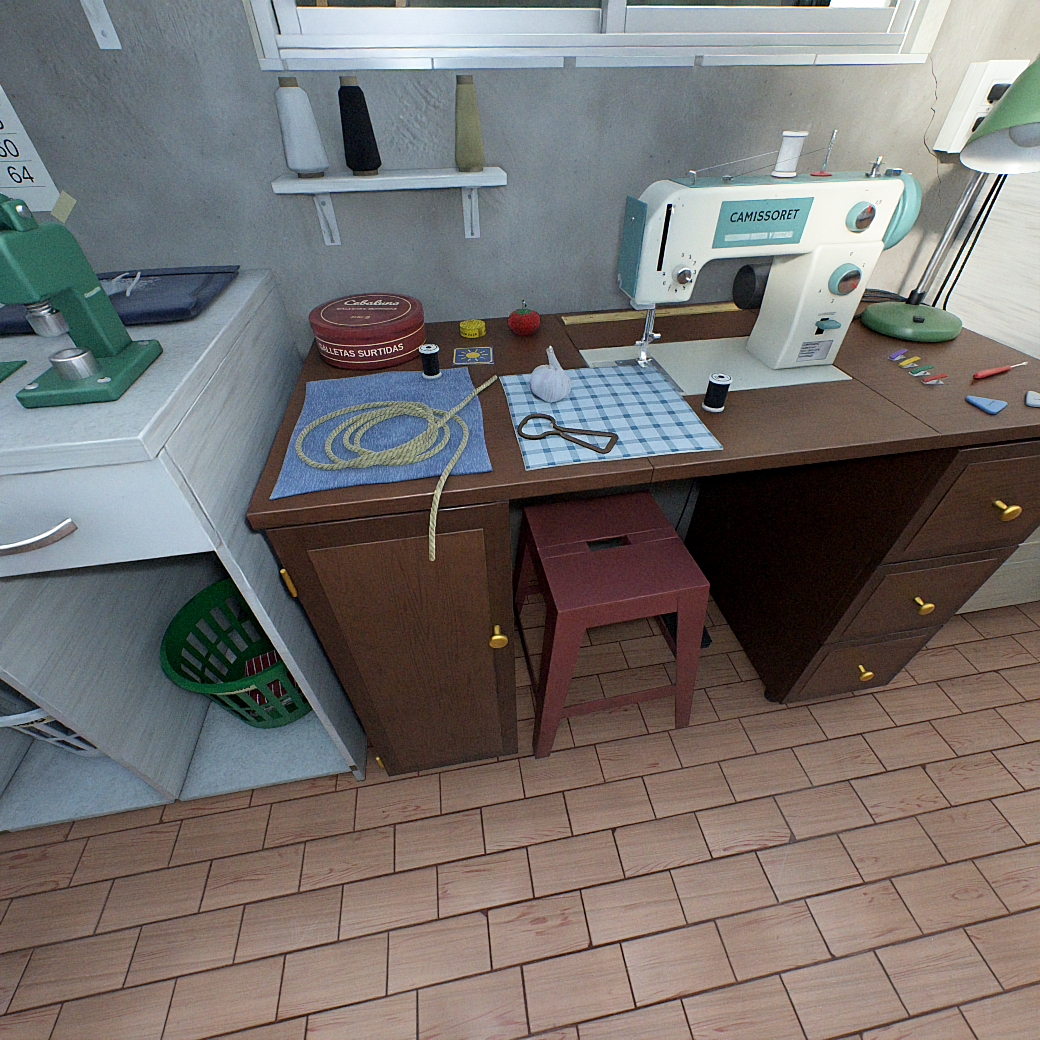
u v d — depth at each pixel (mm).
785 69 773
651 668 1205
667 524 936
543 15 741
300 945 821
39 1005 771
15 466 421
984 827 939
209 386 559
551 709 945
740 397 671
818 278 647
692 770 1024
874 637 930
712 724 1097
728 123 808
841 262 638
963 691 1149
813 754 1045
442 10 719
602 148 801
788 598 991
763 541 1051
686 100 778
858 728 1086
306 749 1002
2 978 795
